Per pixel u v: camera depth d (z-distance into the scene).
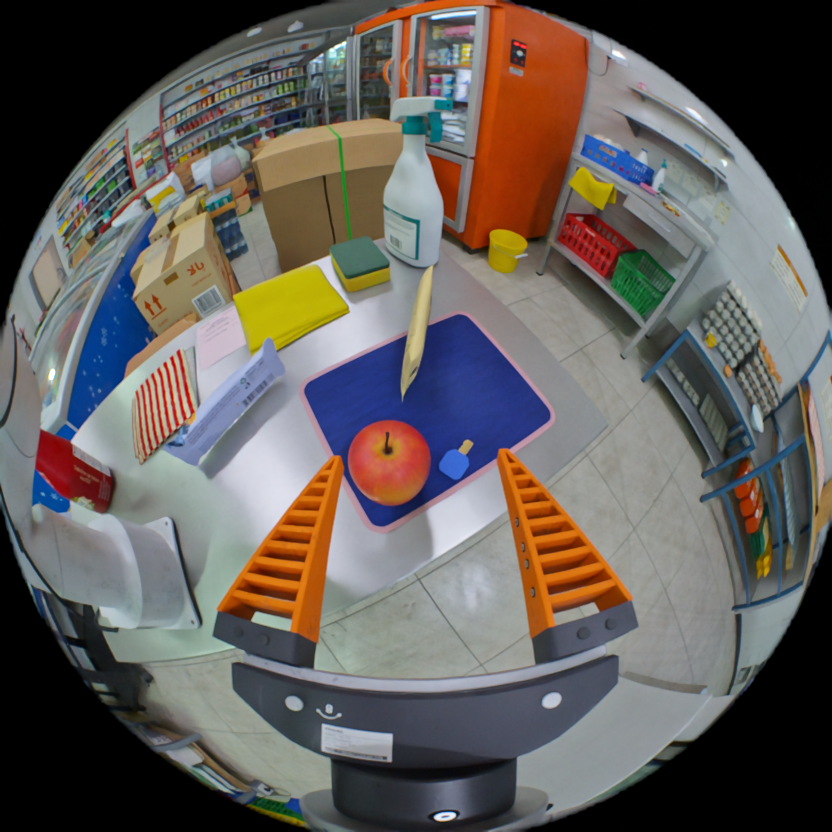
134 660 0.115
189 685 0.507
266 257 1.607
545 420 0.297
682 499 0.972
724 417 1.041
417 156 0.259
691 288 0.963
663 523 0.928
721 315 0.714
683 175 0.527
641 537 0.910
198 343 0.337
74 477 0.149
